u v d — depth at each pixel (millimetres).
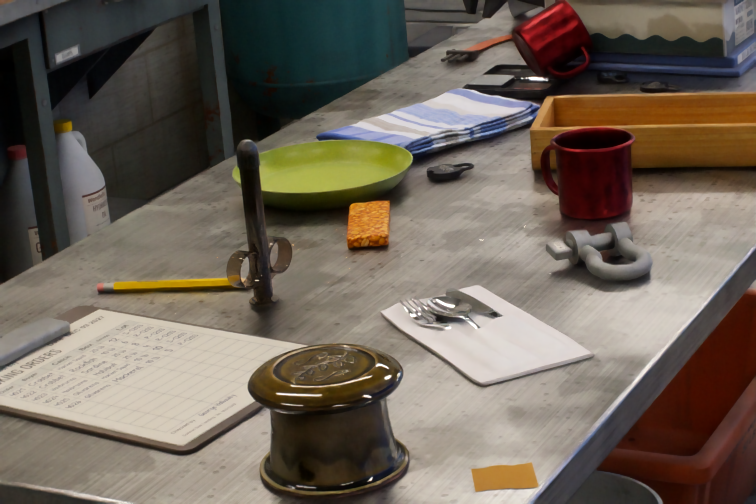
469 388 1575
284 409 1380
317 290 1832
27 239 3919
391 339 1694
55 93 4669
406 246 1935
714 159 2092
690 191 2031
